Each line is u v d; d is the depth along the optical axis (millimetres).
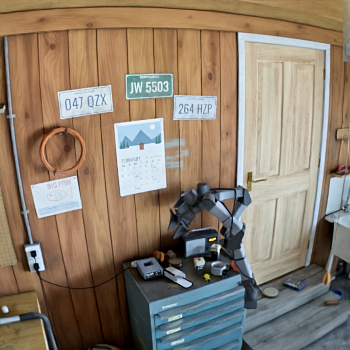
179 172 2183
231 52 2099
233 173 2372
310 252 3039
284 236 2824
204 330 2027
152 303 1778
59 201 1892
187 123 2110
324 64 2487
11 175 1731
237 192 2217
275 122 2422
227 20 1999
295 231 2868
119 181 2019
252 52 2168
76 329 2180
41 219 1873
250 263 2734
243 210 2278
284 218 2763
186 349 1965
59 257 1985
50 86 1694
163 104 2005
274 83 2322
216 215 1664
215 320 2021
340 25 2467
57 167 1836
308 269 3025
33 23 1534
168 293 1868
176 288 1912
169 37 1897
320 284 2788
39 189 1822
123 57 1819
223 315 2060
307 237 2970
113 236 2107
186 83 2029
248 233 2606
